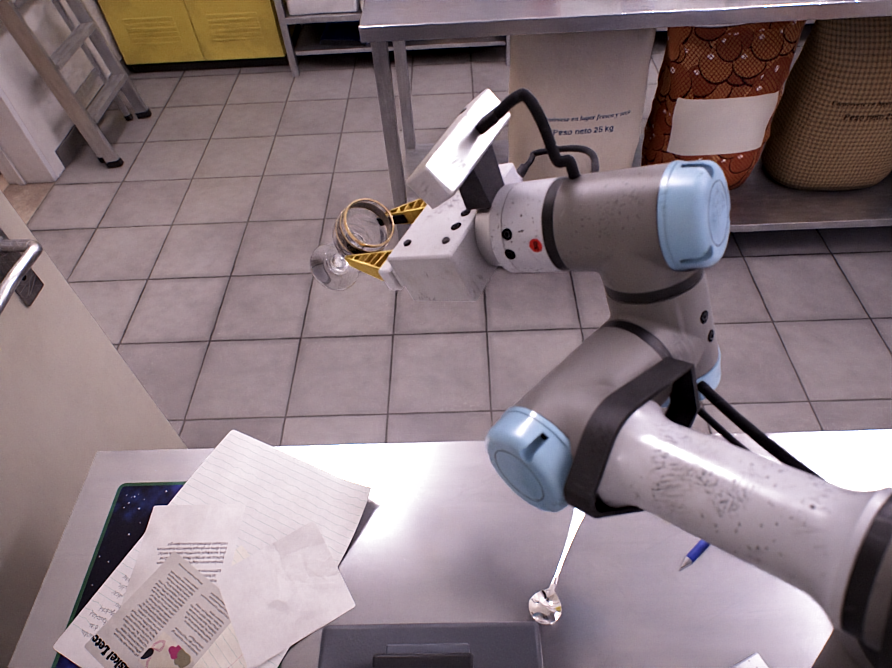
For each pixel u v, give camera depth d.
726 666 0.579
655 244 0.352
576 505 0.330
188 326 2.065
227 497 0.713
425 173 0.375
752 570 0.634
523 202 0.402
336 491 0.713
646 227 0.350
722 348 1.895
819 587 0.250
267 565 0.658
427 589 0.637
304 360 1.945
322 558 0.662
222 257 2.281
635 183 0.357
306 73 3.173
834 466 0.704
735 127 1.931
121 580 0.657
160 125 2.911
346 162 2.639
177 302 2.141
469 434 1.742
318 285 2.161
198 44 3.113
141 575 0.658
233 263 2.257
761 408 1.751
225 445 0.761
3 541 0.792
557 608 0.612
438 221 0.453
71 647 0.615
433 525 0.682
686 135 1.957
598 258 0.381
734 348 1.893
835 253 2.138
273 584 0.645
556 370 0.380
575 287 2.094
